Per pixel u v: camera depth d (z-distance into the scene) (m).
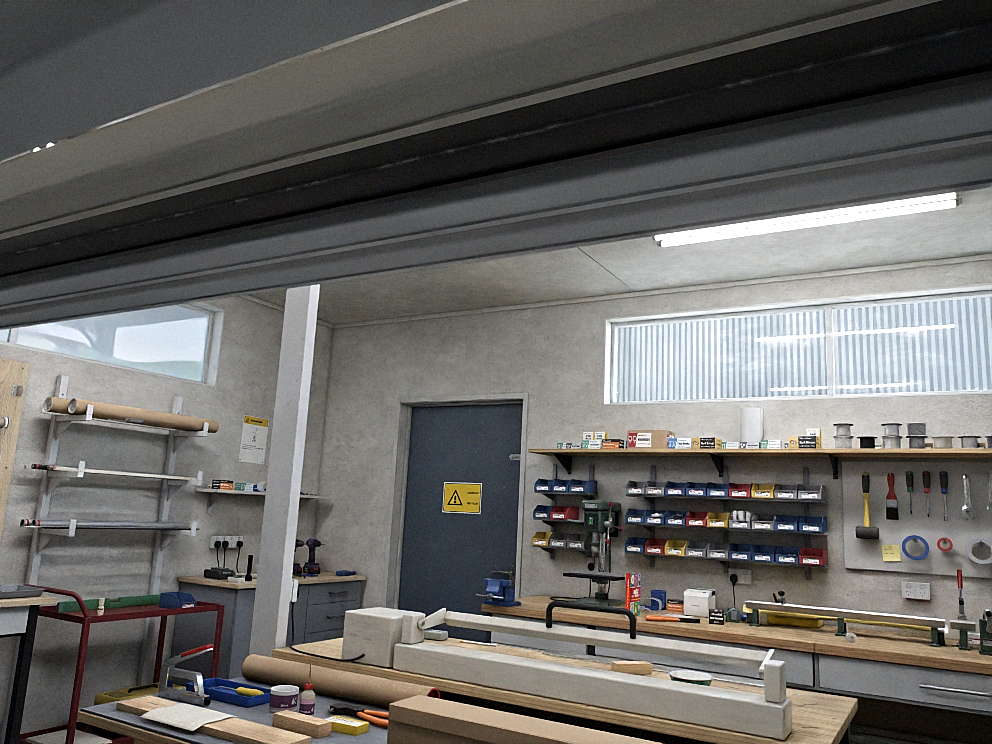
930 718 3.448
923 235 3.500
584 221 0.230
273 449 2.724
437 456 5.231
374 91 0.164
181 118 0.197
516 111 0.181
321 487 5.560
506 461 4.952
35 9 0.161
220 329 4.899
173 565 4.503
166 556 4.466
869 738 3.302
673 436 4.256
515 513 4.850
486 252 0.263
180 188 0.219
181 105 0.198
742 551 3.991
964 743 3.265
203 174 0.211
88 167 0.215
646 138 0.179
